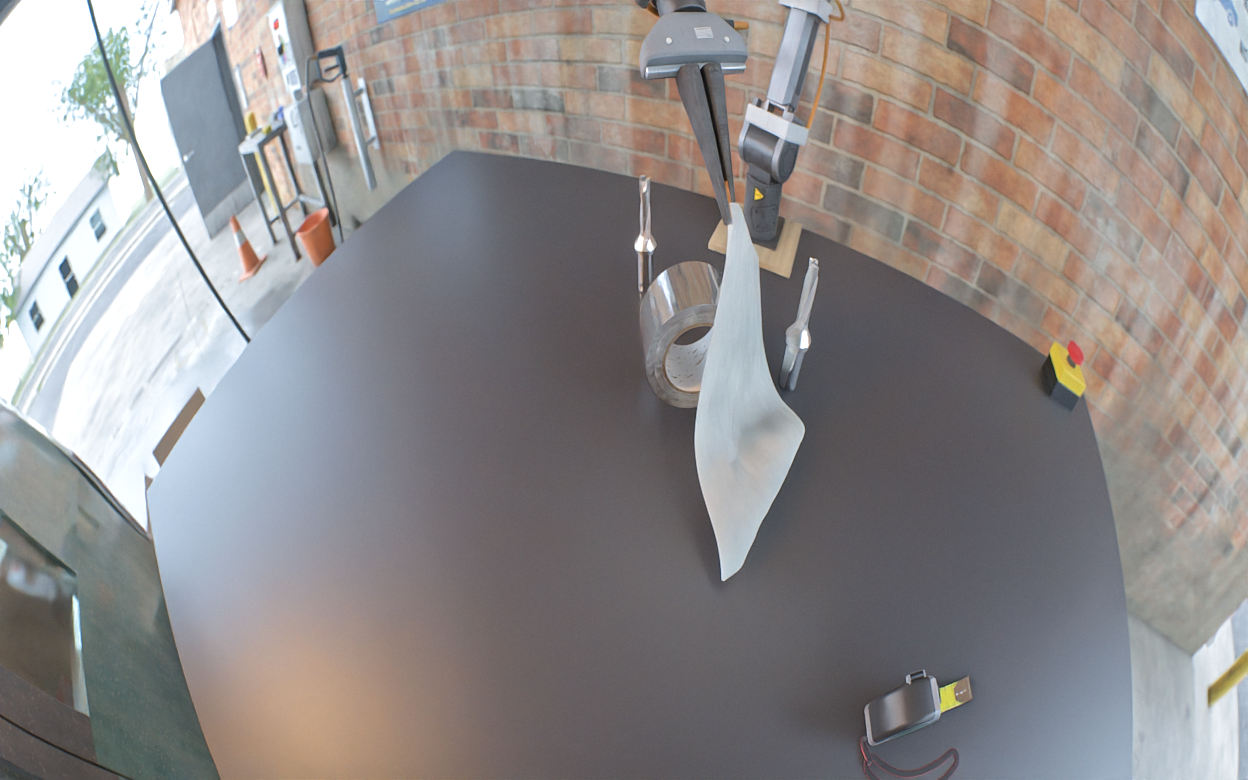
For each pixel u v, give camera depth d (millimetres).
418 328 624
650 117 1203
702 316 427
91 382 2394
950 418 472
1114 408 667
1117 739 175
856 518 410
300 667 334
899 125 816
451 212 839
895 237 977
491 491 456
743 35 919
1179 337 394
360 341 621
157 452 960
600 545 416
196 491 459
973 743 257
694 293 428
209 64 2689
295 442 508
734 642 355
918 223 914
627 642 362
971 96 655
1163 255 381
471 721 323
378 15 1450
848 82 838
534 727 322
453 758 303
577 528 428
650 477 457
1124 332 567
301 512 442
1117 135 392
